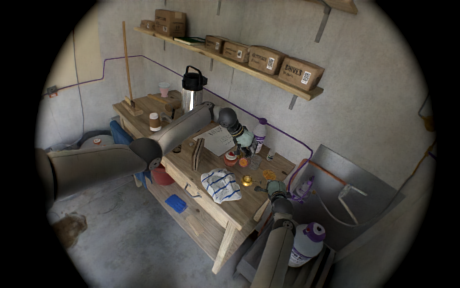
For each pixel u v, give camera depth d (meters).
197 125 0.598
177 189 1.525
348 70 0.704
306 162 0.947
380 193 0.793
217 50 0.893
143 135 0.987
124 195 1.601
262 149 1.107
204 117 0.616
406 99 0.602
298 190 0.969
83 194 1.497
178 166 0.864
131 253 1.242
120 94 1.729
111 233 1.313
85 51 1.255
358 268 0.835
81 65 1.289
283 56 0.728
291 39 0.799
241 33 0.946
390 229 0.790
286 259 0.441
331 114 0.823
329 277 1.079
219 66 1.137
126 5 1.311
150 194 1.674
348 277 0.864
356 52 0.657
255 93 1.047
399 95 0.615
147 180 1.529
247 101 1.106
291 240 0.489
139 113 1.129
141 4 1.393
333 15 0.650
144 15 1.425
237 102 1.161
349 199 0.913
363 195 0.854
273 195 0.666
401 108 0.626
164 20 1.027
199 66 1.250
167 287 1.129
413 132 0.624
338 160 0.876
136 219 1.456
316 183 1.010
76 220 1.302
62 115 1.372
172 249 1.340
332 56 0.721
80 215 1.345
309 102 0.868
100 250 1.192
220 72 1.151
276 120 1.029
